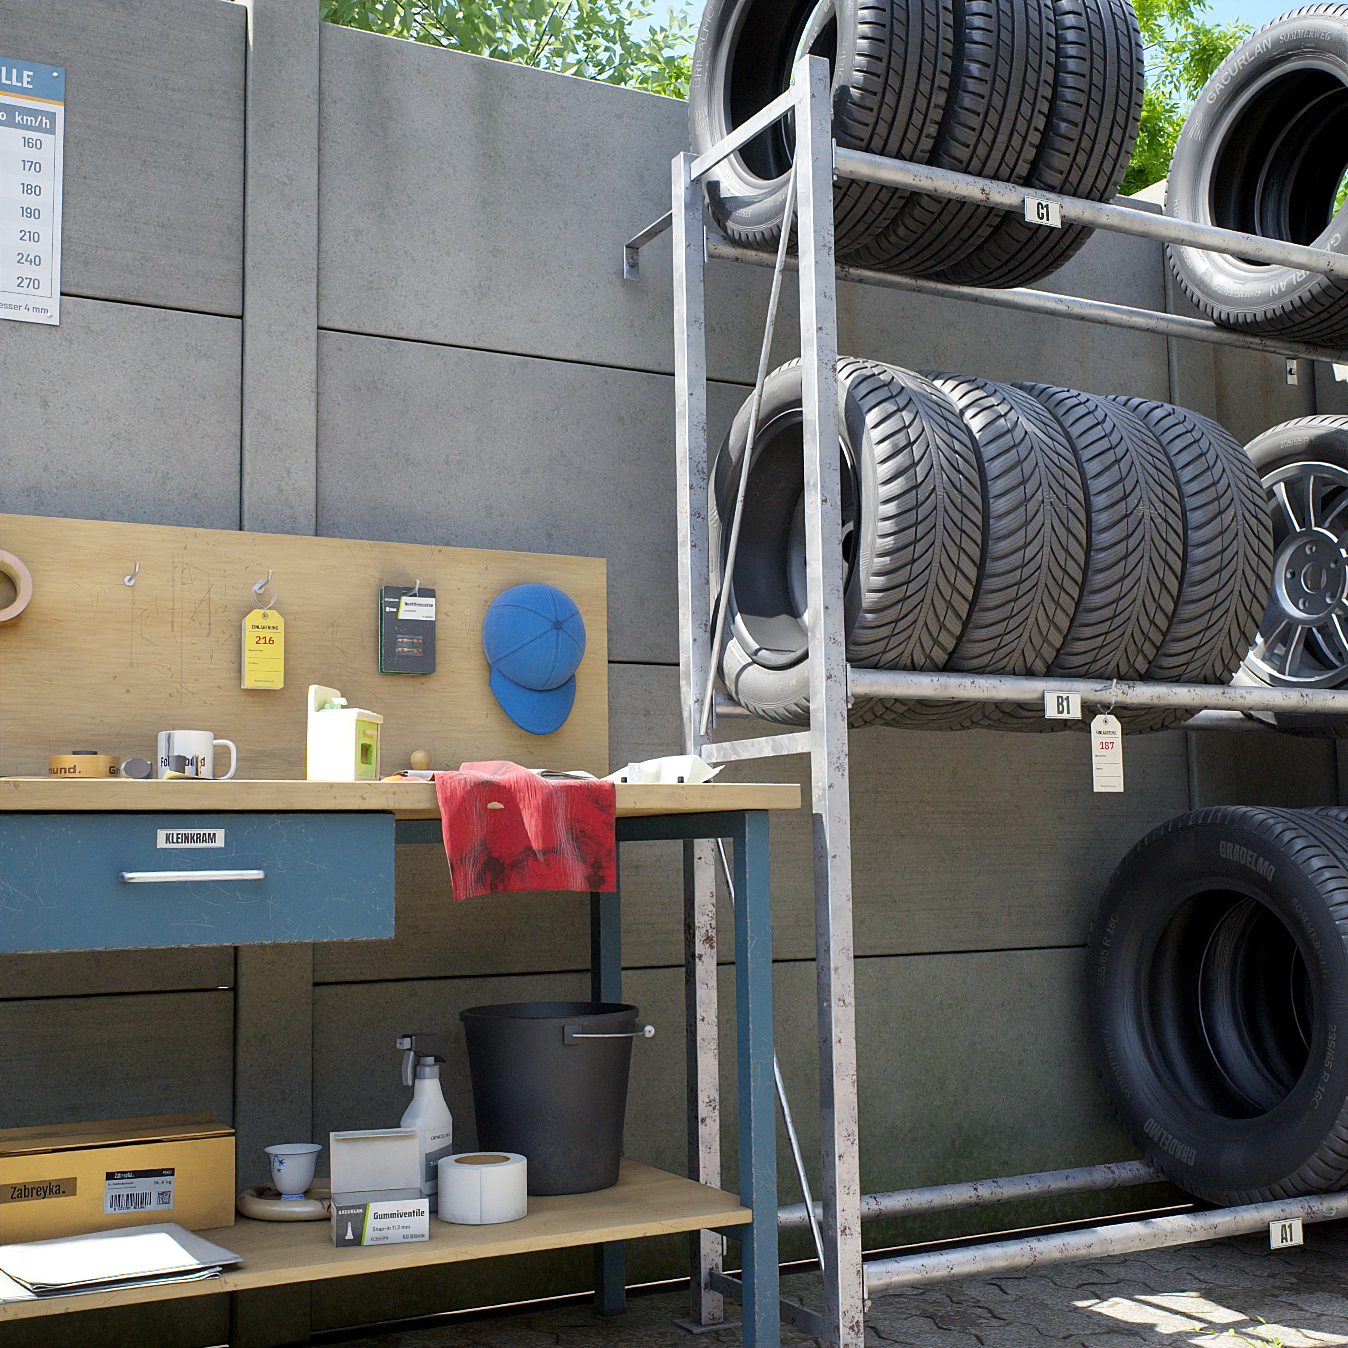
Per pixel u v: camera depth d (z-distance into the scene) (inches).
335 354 113.71
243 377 110.59
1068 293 144.66
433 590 110.85
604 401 122.81
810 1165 124.19
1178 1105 123.56
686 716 111.92
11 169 105.06
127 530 103.10
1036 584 102.64
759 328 129.68
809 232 100.69
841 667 98.22
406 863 112.35
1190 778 145.30
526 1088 99.48
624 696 121.10
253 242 111.15
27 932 78.08
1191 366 149.52
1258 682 132.75
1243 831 118.61
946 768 133.57
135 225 108.40
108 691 101.61
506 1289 112.52
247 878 81.42
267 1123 105.72
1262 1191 114.87
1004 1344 103.04
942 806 133.01
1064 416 108.95
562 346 121.69
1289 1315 108.48
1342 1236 130.04
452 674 111.87
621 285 124.46
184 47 111.08
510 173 121.19
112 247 107.58
